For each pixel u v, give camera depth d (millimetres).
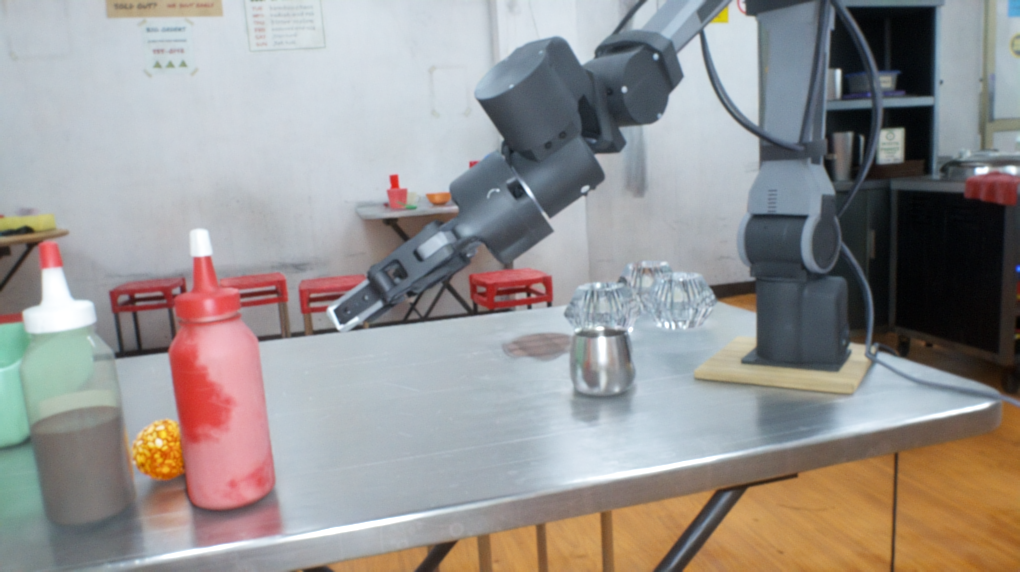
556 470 584
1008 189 2671
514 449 631
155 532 523
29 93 3800
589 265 4656
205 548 498
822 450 614
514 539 2002
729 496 717
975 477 2162
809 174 746
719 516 715
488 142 4397
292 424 728
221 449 536
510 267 4453
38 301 3952
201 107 4004
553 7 4220
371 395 803
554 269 4448
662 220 4727
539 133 531
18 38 3751
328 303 4315
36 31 3766
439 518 535
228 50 3995
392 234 4344
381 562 1929
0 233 3389
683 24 617
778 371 760
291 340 1082
